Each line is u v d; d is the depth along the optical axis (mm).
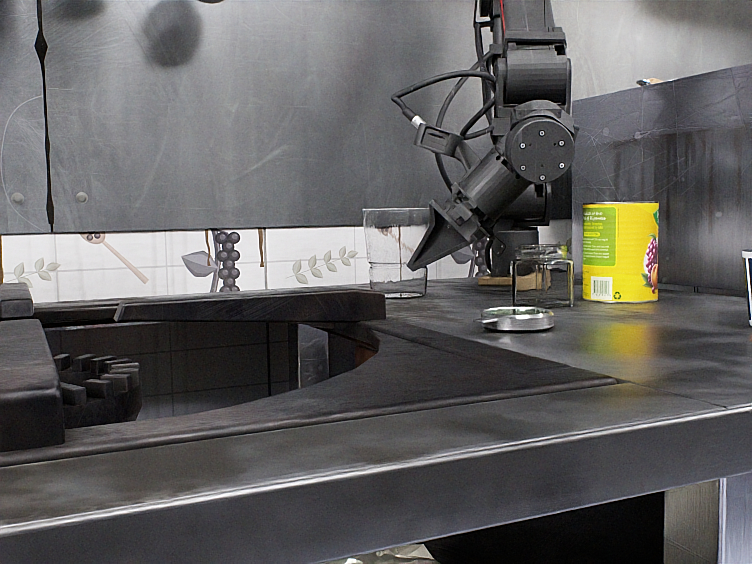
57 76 936
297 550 292
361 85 1096
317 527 295
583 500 347
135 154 978
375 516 304
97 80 954
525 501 333
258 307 652
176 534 273
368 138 1105
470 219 817
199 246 1022
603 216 810
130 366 621
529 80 815
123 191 976
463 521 322
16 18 914
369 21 1094
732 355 515
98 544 262
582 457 344
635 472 358
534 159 781
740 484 395
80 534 260
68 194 951
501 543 616
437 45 1140
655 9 1300
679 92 966
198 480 291
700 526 404
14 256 933
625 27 1277
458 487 319
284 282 1073
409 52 1122
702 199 943
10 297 671
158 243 1000
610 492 353
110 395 559
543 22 856
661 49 1311
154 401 1012
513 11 871
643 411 377
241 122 1030
